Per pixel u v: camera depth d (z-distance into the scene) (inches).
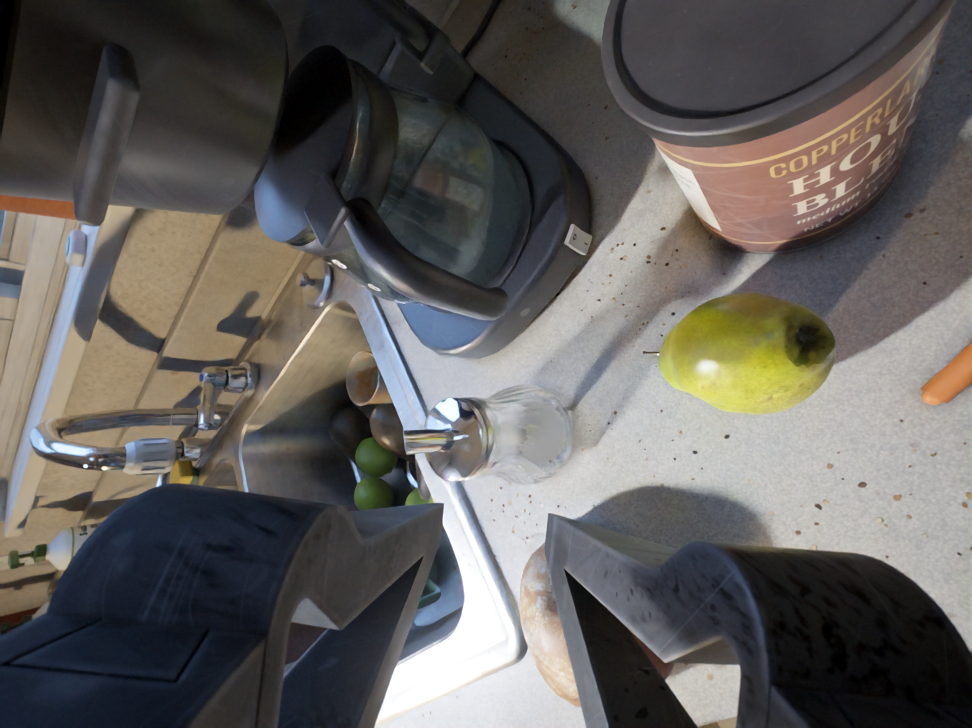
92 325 20.60
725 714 9.20
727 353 7.29
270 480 25.96
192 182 6.82
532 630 9.70
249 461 25.87
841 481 8.36
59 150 5.44
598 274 12.03
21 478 26.74
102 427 21.40
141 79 5.42
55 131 5.23
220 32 5.97
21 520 29.79
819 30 4.70
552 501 12.29
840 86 4.50
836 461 8.44
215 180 6.99
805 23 4.78
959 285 7.60
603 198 12.15
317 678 2.61
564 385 12.39
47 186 5.94
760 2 5.09
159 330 23.89
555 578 3.84
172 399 27.53
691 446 10.11
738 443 9.52
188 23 5.60
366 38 11.10
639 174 11.54
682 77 5.60
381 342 17.88
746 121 5.01
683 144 5.72
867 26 4.44
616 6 6.23
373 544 2.34
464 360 14.95
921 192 8.02
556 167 11.23
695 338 7.75
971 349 7.16
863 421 8.24
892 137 6.24
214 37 5.91
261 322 25.56
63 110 5.12
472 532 13.82
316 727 2.36
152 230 19.46
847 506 8.27
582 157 12.71
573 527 3.52
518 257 11.68
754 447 9.32
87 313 19.98
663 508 10.38
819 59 4.67
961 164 7.73
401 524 2.87
